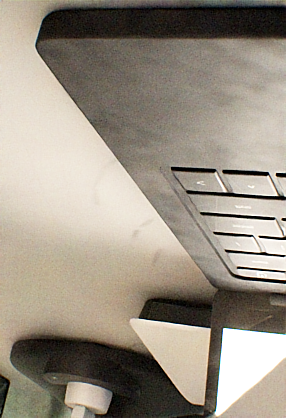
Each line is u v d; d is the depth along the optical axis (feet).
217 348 1.451
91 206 1.357
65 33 0.867
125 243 1.471
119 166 1.207
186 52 0.845
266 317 1.424
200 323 1.602
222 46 0.823
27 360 2.218
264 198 1.107
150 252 1.484
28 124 1.150
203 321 1.603
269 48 0.809
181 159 1.055
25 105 1.104
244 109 0.919
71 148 1.188
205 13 0.825
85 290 1.760
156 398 2.185
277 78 0.852
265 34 0.796
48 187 1.326
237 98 0.902
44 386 2.304
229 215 1.181
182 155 1.045
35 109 1.108
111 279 1.660
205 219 1.205
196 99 0.922
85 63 0.903
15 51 0.990
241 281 1.395
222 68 0.857
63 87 0.960
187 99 0.925
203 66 0.861
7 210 1.451
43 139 1.181
